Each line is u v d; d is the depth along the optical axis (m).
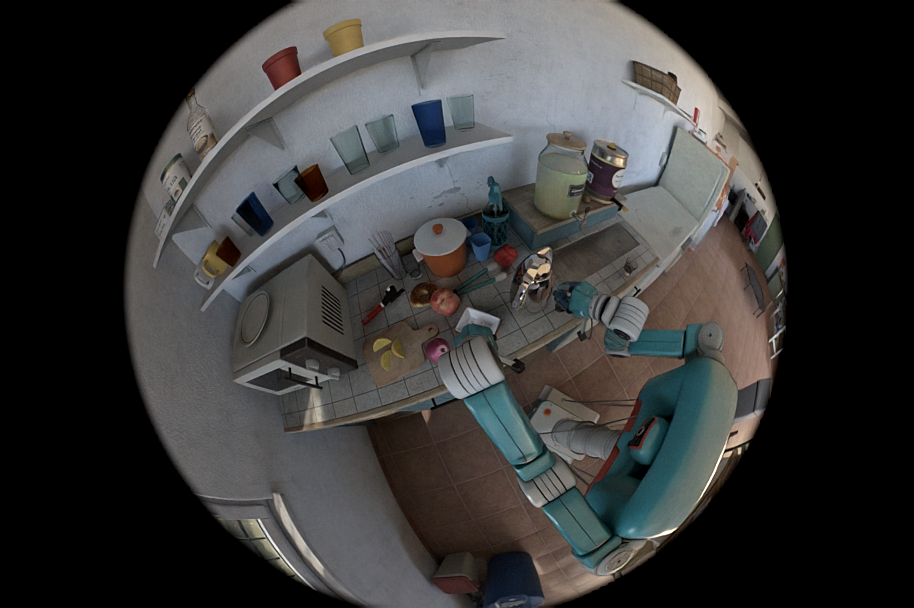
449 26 0.215
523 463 0.236
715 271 1.288
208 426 0.186
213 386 0.303
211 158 0.125
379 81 0.323
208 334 0.366
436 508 0.891
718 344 0.173
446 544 0.673
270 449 0.412
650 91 0.272
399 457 1.141
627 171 0.930
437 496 0.950
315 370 0.459
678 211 0.857
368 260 0.796
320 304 0.548
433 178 0.650
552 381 1.289
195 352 0.270
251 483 0.202
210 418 0.216
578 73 0.377
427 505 0.909
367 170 0.400
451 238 0.650
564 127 0.603
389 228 0.746
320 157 0.429
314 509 0.360
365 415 0.547
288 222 0.360
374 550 0.359
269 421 0.502
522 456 0.238
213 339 0.387
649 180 1.093
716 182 0.440
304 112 0.297
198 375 0.248
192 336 0.275
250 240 0.390
